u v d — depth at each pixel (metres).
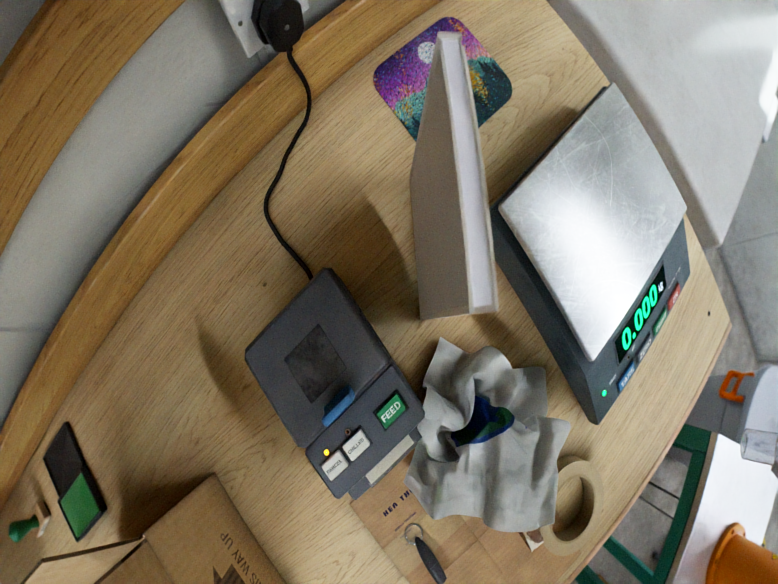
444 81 0.179
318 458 0.278
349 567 0.361
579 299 0.303
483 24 0.417
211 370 0.380
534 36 0.416
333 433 0.279
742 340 1.265
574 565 0.358
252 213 0.395
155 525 0.238
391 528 0.361
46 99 0.140
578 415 0.375
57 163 0.208
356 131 0.402
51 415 0.361
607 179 0.313
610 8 0.469
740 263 1.192
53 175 0.211
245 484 0.369
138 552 0.196
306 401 0.274
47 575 0.137
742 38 0.479
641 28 0.467
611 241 0.308
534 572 0.354
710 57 0.468
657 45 0.465
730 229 1.182
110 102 0.221
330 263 0.390
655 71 0.459
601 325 0.301
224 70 0.306
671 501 1.205
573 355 0.320
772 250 0.964
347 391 0.264
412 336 0.383
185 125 0.317
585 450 0.371
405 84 0.406
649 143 0.317
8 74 0.108
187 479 0.369
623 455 0.369
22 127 0.135
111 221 0.313
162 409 0.376
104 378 0.378
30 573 0.123
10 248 0.204
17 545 0.349
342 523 0.366
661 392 0.375
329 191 0.396
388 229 0.393
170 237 0.371
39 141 0.153
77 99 0.162
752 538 0.315
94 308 0.324
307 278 0.388
